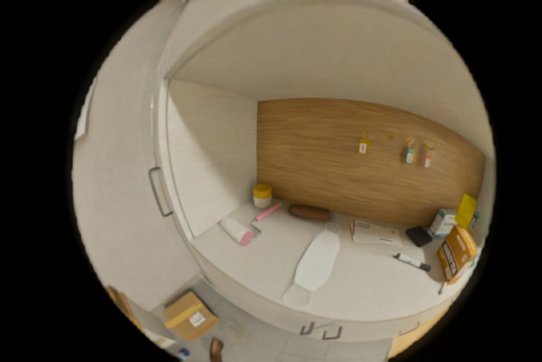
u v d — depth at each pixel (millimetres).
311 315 138
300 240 324
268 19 67
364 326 105
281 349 275
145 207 399
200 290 623
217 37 85
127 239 257
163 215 222
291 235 342
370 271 203
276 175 512
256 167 543
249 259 252
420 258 176
